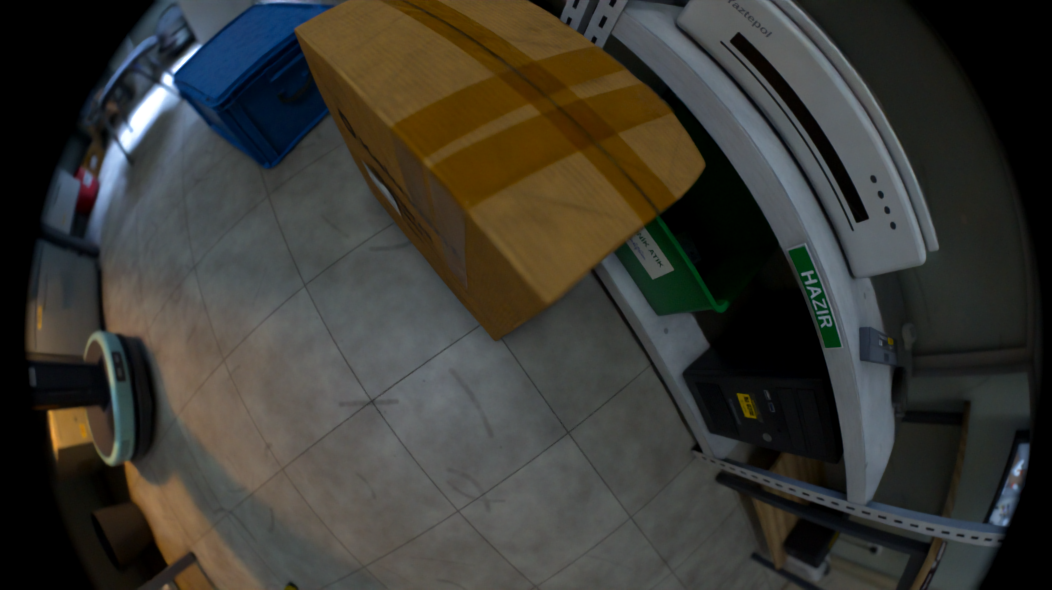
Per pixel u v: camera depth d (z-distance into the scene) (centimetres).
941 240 20.1
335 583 55.4
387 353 64.3
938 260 22.5
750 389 48.1
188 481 45.9
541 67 22.2
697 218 70.5
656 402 77.4
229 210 55.0
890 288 31.6
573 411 72.4
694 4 17.8
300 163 60.8
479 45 21.1
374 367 63.4
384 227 65.6
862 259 22.5
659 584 75.0
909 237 14.9
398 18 19.5
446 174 19.9
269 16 28.8
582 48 23.6
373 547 59.4
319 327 61.0
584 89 22.9
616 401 74.9
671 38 22.1
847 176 18.9
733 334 66.9
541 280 20.8
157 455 42.3
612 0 20.6
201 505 46.4
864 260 22.3
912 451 39.2
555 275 21.0
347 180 63.9
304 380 59.3
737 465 64.9
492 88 21.1
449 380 66.9
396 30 19.4
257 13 27.1
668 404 78.2
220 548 46.0
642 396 76.6
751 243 61.0
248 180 56.6
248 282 56.6
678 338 68.7
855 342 25.0
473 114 20.5
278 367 57.9
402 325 65.4
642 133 23.9
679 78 24.0
